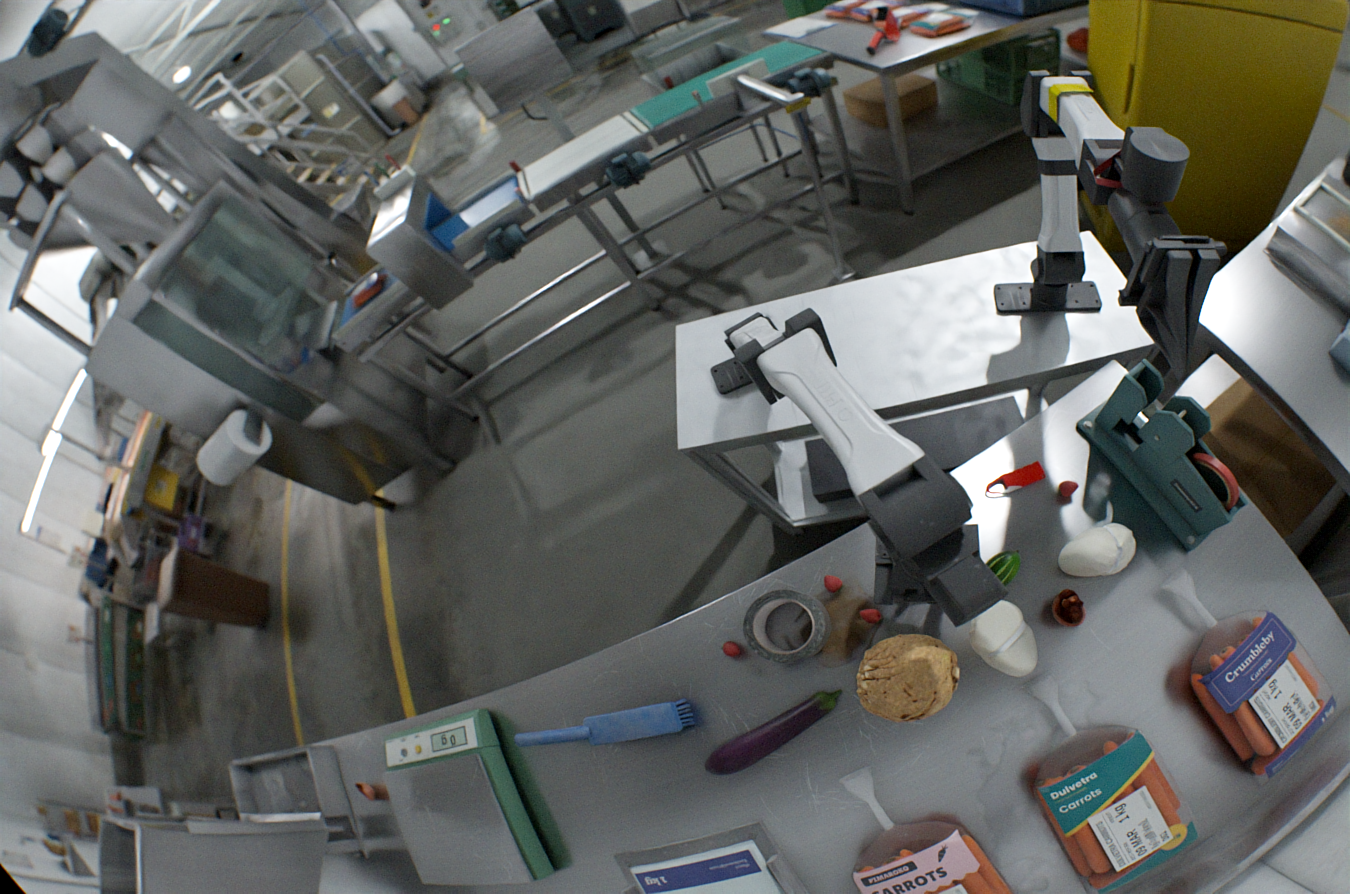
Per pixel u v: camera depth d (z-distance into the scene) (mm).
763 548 1599
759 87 1498
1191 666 417
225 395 1296
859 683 502
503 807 517
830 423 427
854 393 437
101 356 868
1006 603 505
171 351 1059
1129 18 1005
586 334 2440
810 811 475
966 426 1358
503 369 2514
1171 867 253
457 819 499
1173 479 509
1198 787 314
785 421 854
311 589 2133
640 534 1760
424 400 2265
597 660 680
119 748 1726
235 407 1352
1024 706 478
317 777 578
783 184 2628
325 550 2258
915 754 487
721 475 1032
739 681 609
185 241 1089
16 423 2307
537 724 638
